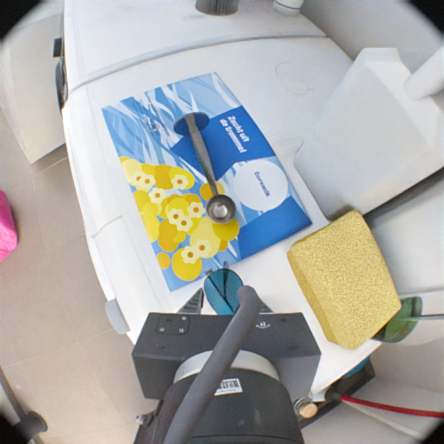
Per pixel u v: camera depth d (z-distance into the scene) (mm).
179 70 392
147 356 153
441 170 181
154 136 348
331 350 305
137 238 314
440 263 198
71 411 874
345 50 558
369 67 165
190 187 336
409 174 192
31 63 645
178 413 60
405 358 789
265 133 375
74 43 397
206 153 323
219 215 329
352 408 893
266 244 327
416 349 717
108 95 363
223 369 67
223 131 364
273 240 330
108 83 370
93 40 401
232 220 330
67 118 368
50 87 833
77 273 1072
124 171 329
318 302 287
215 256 316
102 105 356
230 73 402
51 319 993
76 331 1001
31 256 1052
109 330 1030
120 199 323
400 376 837
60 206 1137
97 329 1021
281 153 369
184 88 377
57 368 930
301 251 262
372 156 217
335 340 277
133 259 306
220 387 113
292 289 320
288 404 114
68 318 1012
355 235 264
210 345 167
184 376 138
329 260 253
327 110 251
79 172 347
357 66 182
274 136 376
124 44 402
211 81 387
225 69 404
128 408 936
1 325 922
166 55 413
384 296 250
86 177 334
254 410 99
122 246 309
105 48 395
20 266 1029
